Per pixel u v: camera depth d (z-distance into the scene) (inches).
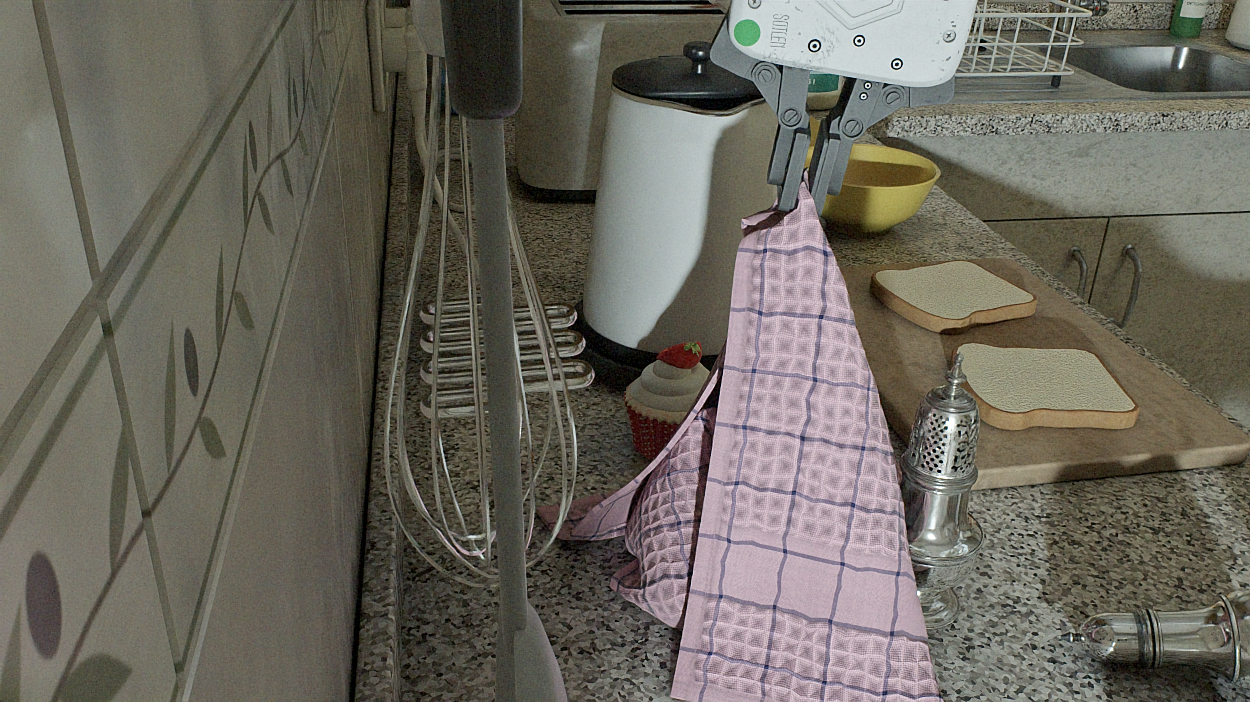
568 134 45.07
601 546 25.59
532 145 45.67
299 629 13.45
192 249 8.75
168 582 7.50
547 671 9.06
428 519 12.24
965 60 74.97
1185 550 26.06
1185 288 71.08
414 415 30.65
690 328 31.15
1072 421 29.64
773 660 21.37
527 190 46.81
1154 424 30.06
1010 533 26.47
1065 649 22.90
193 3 9.27
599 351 33.12
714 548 21.89
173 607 7.60
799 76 19.21
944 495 22.04
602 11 45.72
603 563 25.03
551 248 42.01
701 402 22.59
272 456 12.13
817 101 60.83
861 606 21.08
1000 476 27.93
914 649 21.10
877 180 46.48
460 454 28.93
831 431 21.00
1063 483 28.48
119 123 6.92
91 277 6.35
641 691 21.51
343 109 23.80
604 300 32.09
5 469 4.88
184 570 7.95
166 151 8.08
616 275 31.48
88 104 6.32
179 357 8.14
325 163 19.47
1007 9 83.49
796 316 20.64
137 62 7.42
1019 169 65.16
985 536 26.34
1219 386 75.28
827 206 43.01
